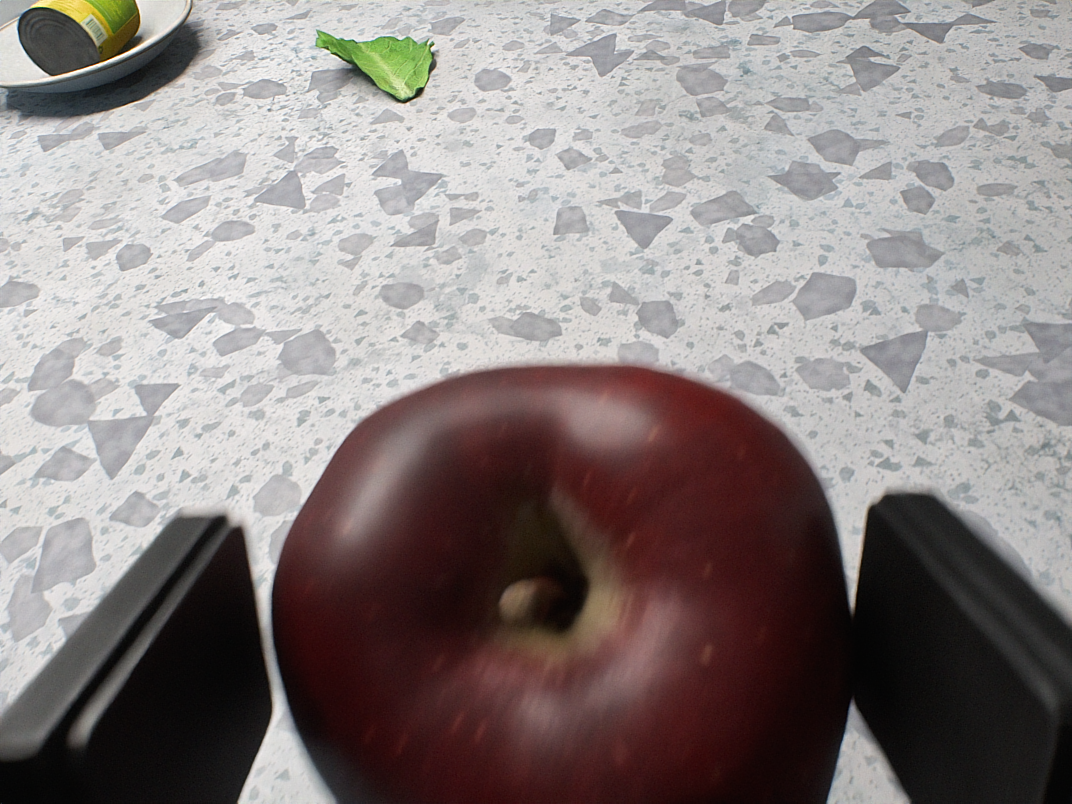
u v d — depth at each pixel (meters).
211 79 0.799
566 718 0.080
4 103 0.825
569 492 0.093
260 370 0.500
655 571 0.086
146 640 0.072
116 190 0.675
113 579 0.408
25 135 0.768
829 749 0.086
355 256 0.568
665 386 0.097
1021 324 0.445
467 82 0.724
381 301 0.531
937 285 0.474
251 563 0.097
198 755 0.081
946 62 0.641
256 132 0.712
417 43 0.790
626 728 0.078
